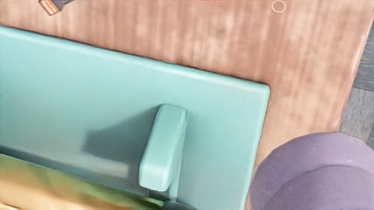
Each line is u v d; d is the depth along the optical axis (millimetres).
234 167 284
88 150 297
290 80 256
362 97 1380
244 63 256
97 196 272
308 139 77
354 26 236
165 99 269
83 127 289
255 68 256
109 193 275
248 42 249
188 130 277
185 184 297
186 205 277
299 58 249
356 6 231
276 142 276
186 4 245
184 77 260
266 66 254
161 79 263
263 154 282
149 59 262
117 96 274
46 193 272
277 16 240
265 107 262
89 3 254
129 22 255
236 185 290
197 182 294
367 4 230
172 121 267
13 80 281
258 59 253
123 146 291
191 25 250
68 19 261
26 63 274
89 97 277
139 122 280
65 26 263
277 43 247
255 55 252
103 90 273
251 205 79
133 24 256
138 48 262
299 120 267
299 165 74
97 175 306
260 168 78
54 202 271
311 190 71
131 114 278
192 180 294
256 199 77
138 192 307
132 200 273
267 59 252
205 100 265
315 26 239
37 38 265
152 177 257
